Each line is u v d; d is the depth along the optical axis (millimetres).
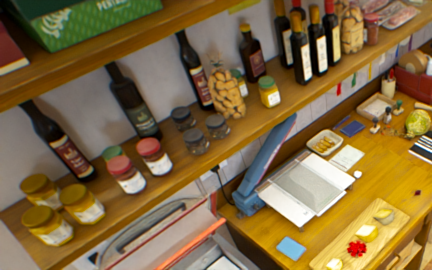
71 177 1028
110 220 943
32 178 911
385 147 1761
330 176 1574
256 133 1142
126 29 726
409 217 1503
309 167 1605
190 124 1118
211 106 1177
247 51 1176
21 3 611
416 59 1836
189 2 788
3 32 610
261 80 1146
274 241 1462
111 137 1079
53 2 639
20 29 729
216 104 1121
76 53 678
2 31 608
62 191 885
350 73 1335
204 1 790
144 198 983
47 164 990
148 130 1055
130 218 963
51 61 664
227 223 1620
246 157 1524
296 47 1152
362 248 1387
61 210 962
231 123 1154
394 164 1697
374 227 1430
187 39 1021
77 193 882
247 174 1446
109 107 1031
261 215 1535
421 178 1646
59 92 923
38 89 647
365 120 1874
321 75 1282
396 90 2009
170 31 762
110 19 715
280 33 1209
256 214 1539
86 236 915
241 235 1592
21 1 609
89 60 682
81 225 934
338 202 1572
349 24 1279
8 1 625
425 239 1944
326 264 1380
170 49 1072
